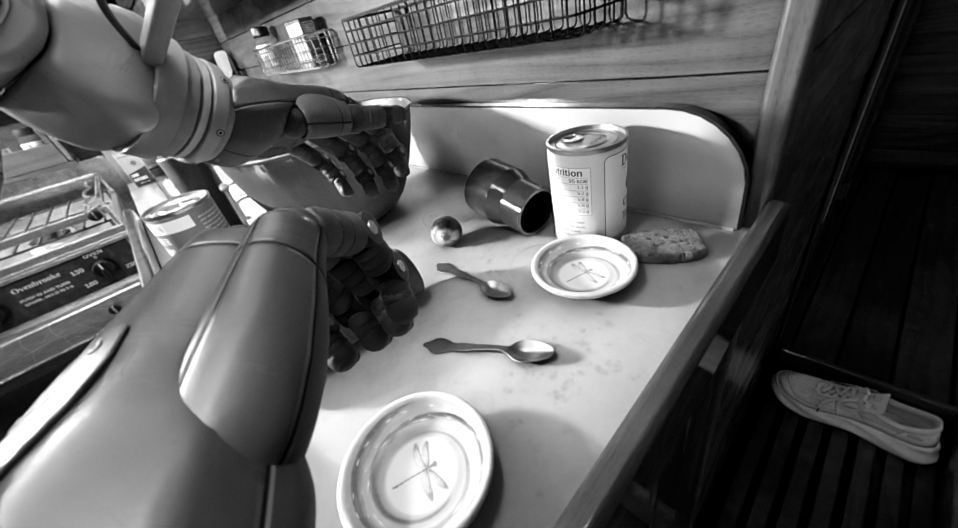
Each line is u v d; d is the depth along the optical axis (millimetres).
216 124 203
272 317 69
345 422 284
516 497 217
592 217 377
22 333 775
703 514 929
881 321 1266
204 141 204
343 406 297
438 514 210
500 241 454
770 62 308
